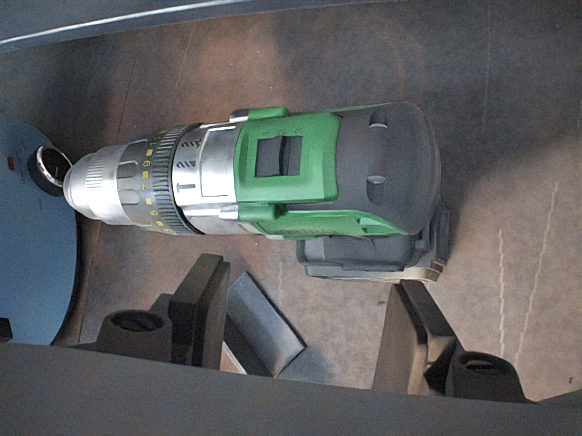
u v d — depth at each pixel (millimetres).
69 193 337
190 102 589
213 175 268
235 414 59
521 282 407
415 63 480
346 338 463
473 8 464
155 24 83
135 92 631
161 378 68
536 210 412
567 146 408
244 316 506
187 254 553
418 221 246
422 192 241
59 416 53
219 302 131
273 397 66
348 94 505
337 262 409
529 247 409
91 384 62
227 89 569
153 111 611
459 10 470
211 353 127
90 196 321
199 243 549
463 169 444
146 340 96
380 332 450
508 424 65
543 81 426
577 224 395
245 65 565
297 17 547
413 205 237
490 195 430
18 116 732
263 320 496
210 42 593
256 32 567
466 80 456
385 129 236
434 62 472
